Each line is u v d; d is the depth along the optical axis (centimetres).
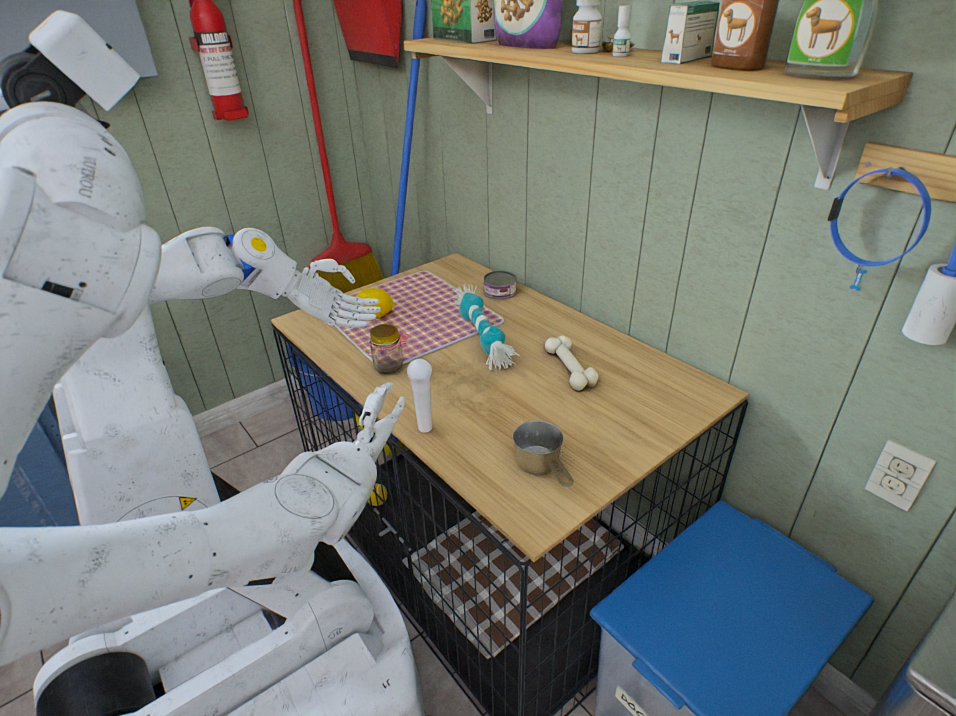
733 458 125.6
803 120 90.4
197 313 189.5
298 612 99.8
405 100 172.1
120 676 92.3
